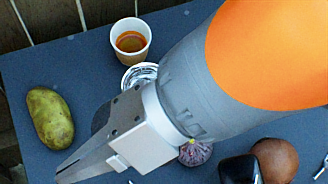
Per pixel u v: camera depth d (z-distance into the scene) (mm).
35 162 819
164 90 482
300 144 840
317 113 858
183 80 470
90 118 844
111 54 880
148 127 494
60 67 870
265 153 762
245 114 465
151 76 834
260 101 451
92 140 567
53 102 803
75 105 850
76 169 550
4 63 870
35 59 874
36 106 806
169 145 510
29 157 821
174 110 478
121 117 522
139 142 505
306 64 422
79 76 866
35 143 828
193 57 469
